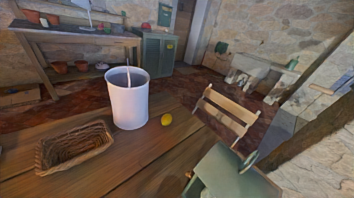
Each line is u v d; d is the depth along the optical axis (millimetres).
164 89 2394
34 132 463
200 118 1881
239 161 263
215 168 259
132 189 379
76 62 1750
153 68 2498
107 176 394
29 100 1439
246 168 213
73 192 346
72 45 1796
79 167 399
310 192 623
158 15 2375
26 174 357
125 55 2404
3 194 315
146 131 573
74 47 1825
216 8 3369
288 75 2399
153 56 2316
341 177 527
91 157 431
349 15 1962
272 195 218
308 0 2225
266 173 784
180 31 3504
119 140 507
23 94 1497
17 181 341
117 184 382
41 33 1195
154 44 2195
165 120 594
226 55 3661
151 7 2228
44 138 389
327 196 578
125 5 1955
